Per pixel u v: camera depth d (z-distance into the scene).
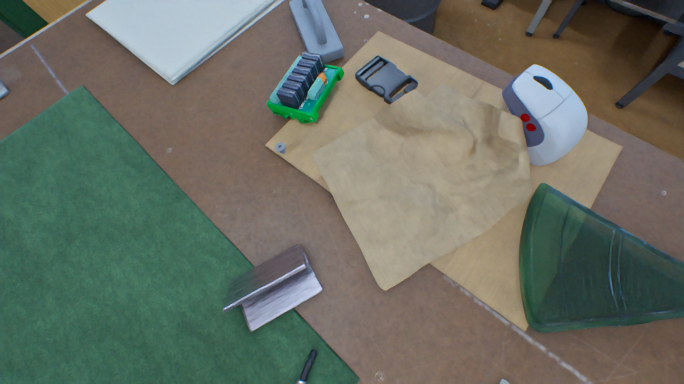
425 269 0.355
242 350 0.332
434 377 0.311
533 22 1.599
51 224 0.414
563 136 0.335
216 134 0.458
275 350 0.330
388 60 0.485
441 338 0.325
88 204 0.422
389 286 0.342
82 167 0.449
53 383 0.334
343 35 0.522
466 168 0.395
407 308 0.339
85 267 0.385
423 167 0.401
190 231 0.394
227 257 0.377
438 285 0.347
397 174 0.401
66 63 0.549
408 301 0.342
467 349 0.319
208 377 0.324
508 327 0.324
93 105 0.498
